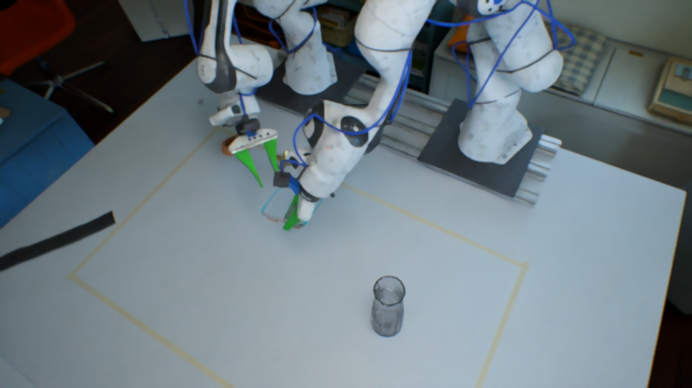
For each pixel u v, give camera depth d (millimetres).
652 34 1978
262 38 2978
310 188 921
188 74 1624
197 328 1077
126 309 1116
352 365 1006
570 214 1195
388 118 937
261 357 1028
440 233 1186
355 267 1144
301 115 1463
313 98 1445
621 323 1023
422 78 2510
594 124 1957
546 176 1235
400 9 724
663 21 1917
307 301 1099
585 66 1942
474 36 1034
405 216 1222
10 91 2042
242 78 942
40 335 1090
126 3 2793
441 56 2093
